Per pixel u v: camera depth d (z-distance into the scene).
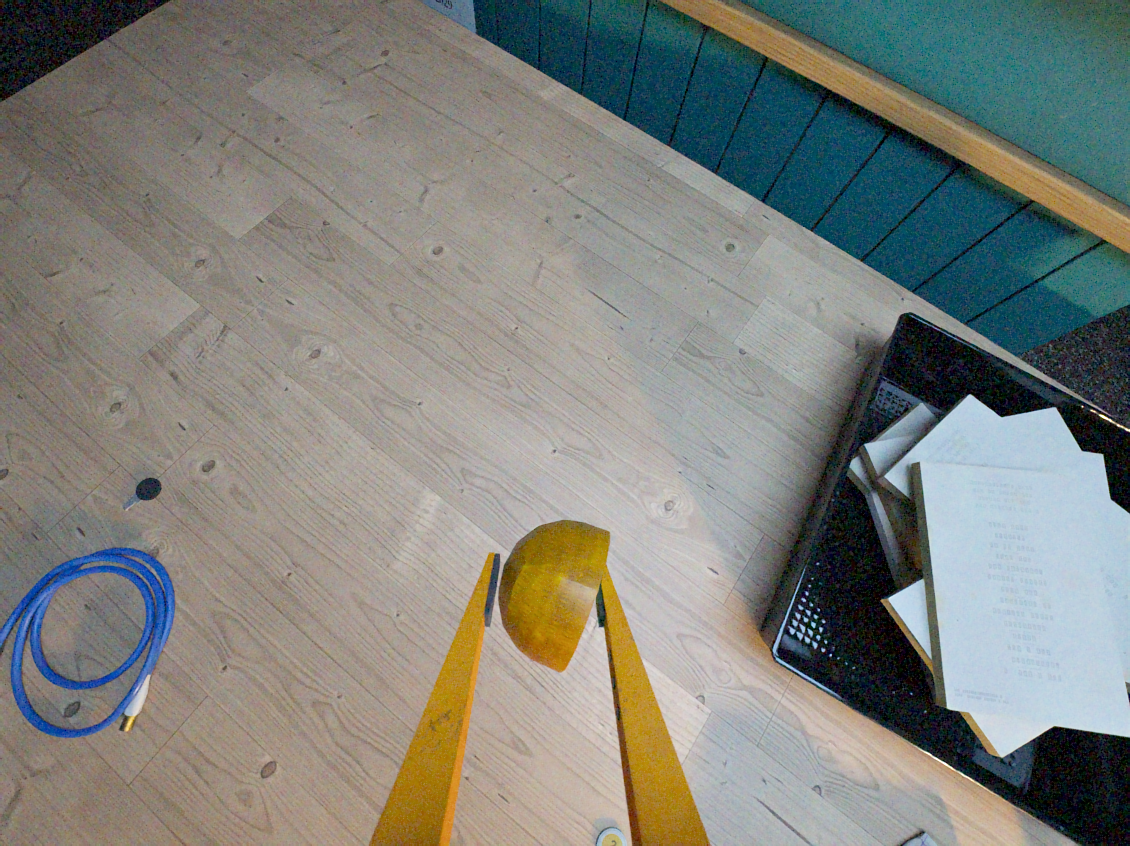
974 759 0.416
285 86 0.627
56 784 0.372
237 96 0.616
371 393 0.495
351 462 0.470
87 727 0.382
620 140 0.630
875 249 0.758
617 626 0.145
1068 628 0.350
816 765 0.409
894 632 0.447
